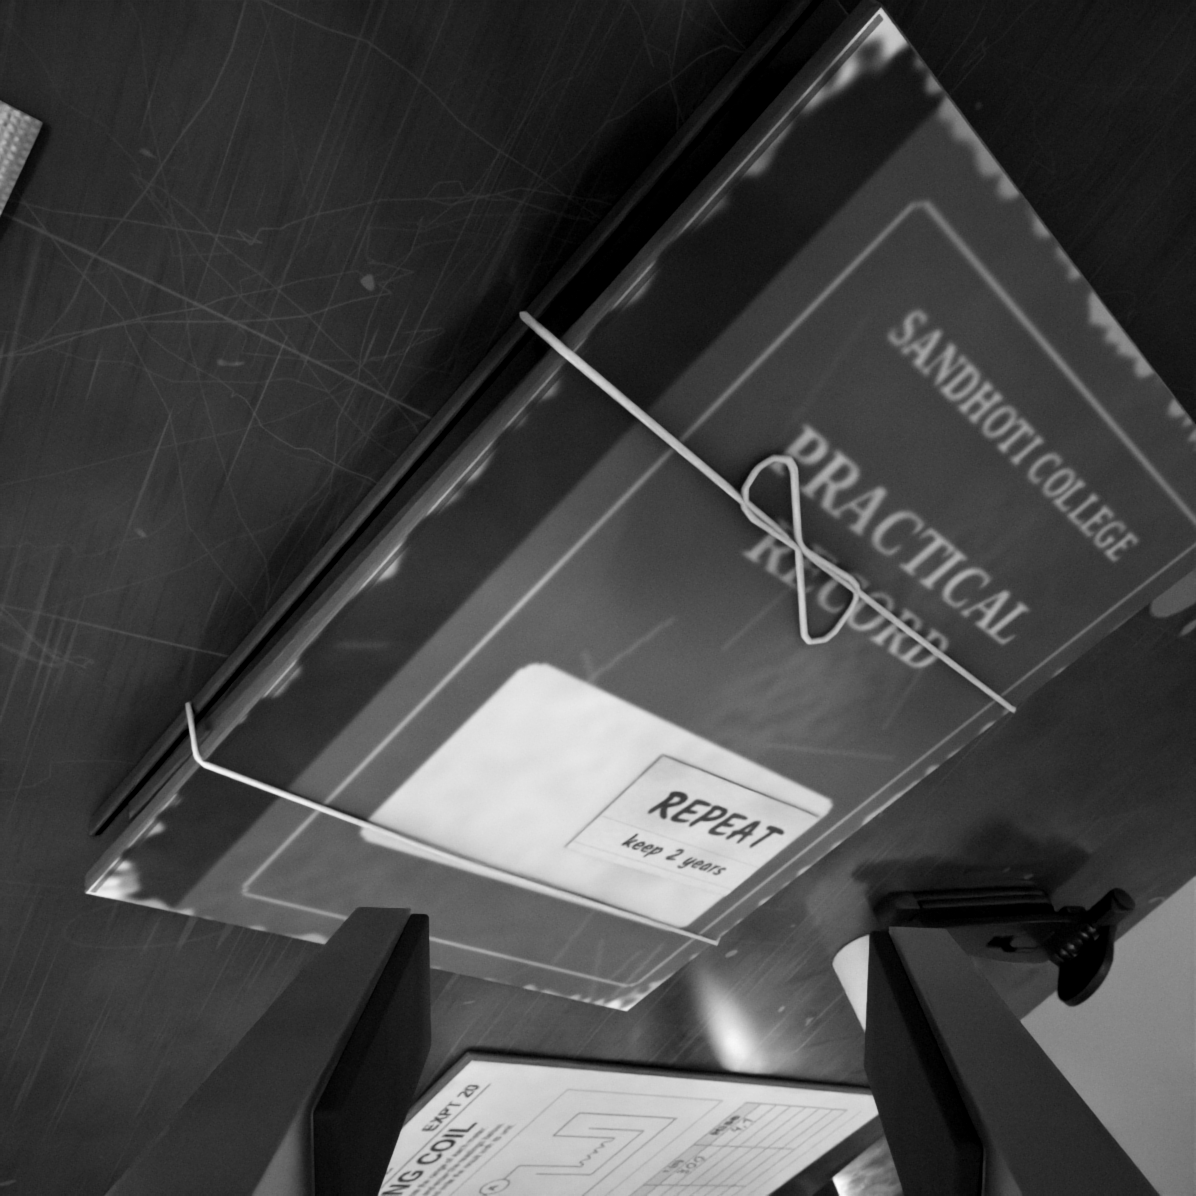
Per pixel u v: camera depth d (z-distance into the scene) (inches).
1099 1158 2.91
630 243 8.80
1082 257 10.50
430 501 9.02
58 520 9.26
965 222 8.65
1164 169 10.11
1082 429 10.57
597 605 10.29
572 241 8.92
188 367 8.70
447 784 11.38
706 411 9.15
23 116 7.22
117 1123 15.82
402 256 8.60
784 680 11.83
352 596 9.38
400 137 8.01
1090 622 12.71
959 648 12.34
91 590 9.81
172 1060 15.17
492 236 8.70
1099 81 9.33
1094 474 11.04
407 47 7.63
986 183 8.47
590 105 8.25
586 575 9.99
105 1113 15.56
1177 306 11.26
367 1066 3.48
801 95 7.60
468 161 8.26
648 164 8.68
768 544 10.40
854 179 8.13
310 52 7.48
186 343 8.57
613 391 8.71
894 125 7.94
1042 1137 2.99
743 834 13.58
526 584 9.86
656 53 8.14
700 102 8.47
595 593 10.18
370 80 7.70
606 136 8.43
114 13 7.03
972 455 10.38
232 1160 2.84
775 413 9.38
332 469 9.69
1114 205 10.21
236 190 7.93
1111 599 12.53
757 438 9.50
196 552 9.86
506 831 12.20
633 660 10.93
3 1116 14.86
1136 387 10.40
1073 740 16.37
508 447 8.83
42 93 7.21
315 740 10.41
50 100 7.25
